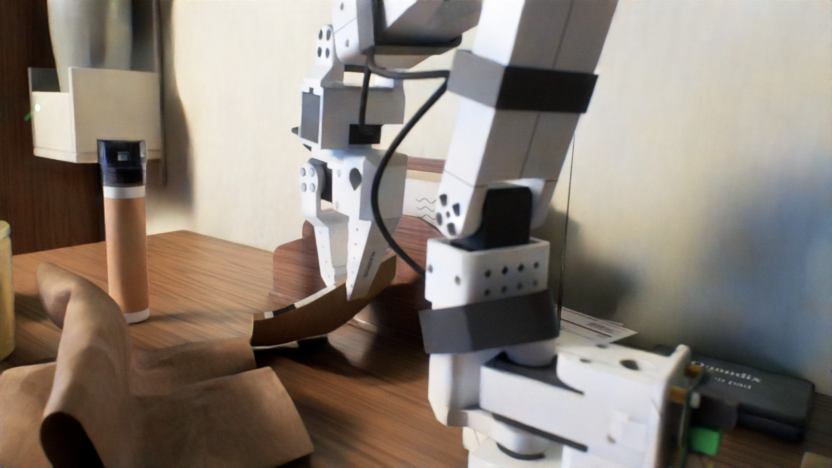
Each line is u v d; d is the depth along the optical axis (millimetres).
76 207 916
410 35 327
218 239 770
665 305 470
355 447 320
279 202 722
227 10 734
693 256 453
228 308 521
